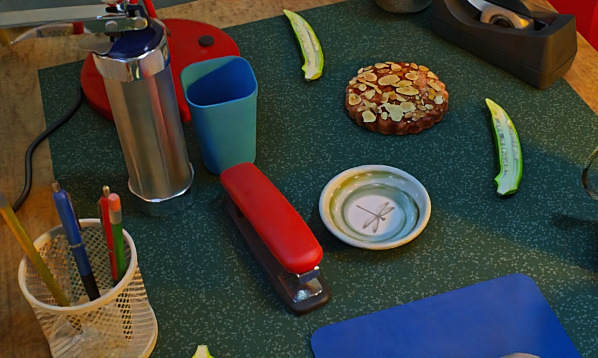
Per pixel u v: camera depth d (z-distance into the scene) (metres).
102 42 0.641
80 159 0.807
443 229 0.728
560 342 0.637
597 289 0.676
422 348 0.637
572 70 0.881
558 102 0.844
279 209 0.675
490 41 0.872
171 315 0.672
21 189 0.781
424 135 0.815
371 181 0.755
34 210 0.761
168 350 0.648
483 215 0.738
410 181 0.742
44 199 0.770
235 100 0.710
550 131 0.813
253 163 0.795
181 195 0.740
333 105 0.852
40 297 0.689
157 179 0.720
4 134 0.838
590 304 0.666
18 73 0.909
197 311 0.674
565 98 0.848
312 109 0.849
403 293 0.680
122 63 0.628
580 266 0.693
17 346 0.656
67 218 0.599
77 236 0.612
